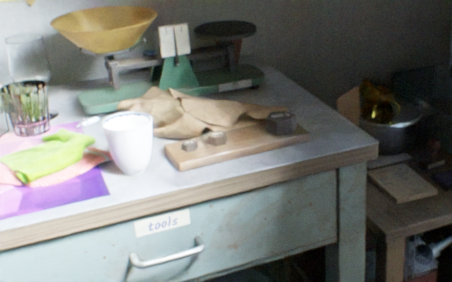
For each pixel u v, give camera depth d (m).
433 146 1.564
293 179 1.155
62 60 1.516
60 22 1.316
